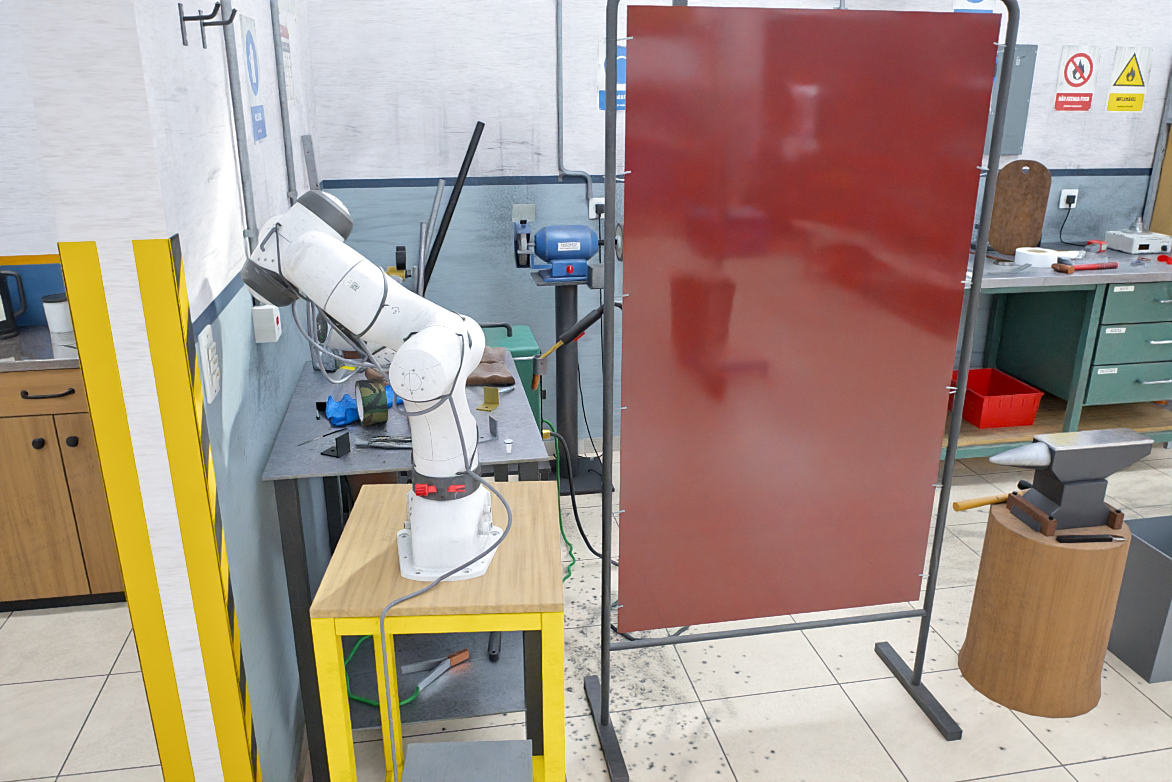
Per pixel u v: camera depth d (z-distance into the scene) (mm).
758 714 2395
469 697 2142
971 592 2967
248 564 1726
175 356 1365
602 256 3794
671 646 2685
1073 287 3504
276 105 2423
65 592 2791
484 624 1404
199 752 1605
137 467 1414
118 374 1358
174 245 1330
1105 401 3704
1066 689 2358
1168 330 3645
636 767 2209
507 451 1905
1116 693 2470
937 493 3684
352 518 1666
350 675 2220
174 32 1407
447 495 1493
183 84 1446
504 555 1538
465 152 3553
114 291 1320
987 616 2436
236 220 1809
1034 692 2374
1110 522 2331
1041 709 2376
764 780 2166
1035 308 3944
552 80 3522
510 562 1515
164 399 1383
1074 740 2293
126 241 1301
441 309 1504
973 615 2516
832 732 2327
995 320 4170
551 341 3877
